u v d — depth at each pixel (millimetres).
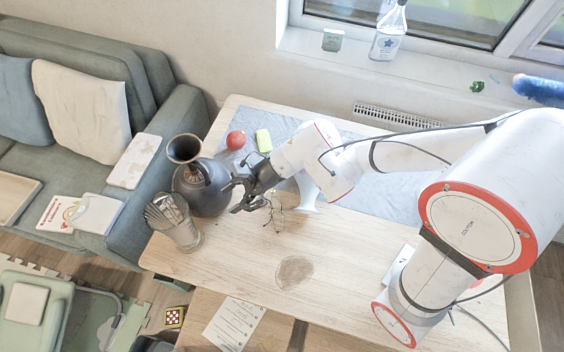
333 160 666
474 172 282
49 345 1058
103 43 1137
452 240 328
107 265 1527
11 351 1097
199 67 1339
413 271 473
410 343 593
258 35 1108
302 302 788
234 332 996
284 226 898
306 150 662
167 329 1387
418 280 464
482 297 814
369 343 997
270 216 913
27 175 1292
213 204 798
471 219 290
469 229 299
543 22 970
